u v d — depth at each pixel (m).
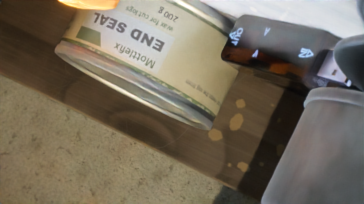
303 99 0.487
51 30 0.523
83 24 0.391
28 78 0.519
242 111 0.491
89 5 0.333
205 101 0.392
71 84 0.513
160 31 0.376
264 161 0.483
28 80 0.519
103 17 0.384
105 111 0.506
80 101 0.510
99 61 0.377
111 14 0.382
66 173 0.525
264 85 0.492
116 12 0.381
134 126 0.501
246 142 0.487
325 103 0.228
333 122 0.220
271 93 0.491
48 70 0.518
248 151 0.486
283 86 0.491
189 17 0.379
